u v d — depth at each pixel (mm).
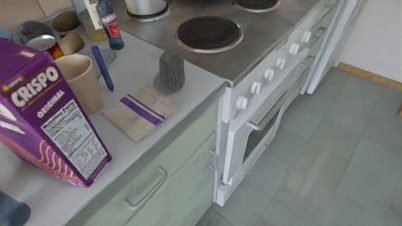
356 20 1610
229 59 571
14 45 241
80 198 350
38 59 226
